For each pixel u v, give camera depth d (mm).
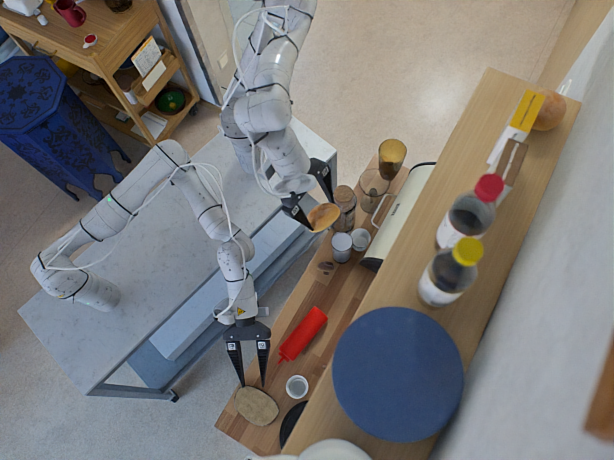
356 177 2481
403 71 2723
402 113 2615
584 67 1117
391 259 811
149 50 2069
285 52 882
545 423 376
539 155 869
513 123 754
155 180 1199
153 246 1518
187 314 1933
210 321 1987
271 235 2042
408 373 663
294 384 1285
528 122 753
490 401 545
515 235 813
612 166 536
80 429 2090
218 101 2584
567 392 366
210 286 1972
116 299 1433
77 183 2310
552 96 855
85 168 2253
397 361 670
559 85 1433
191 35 2130
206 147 1648
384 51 2787
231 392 2111
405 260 808
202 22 2138
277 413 1255
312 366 1306
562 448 330
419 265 803
